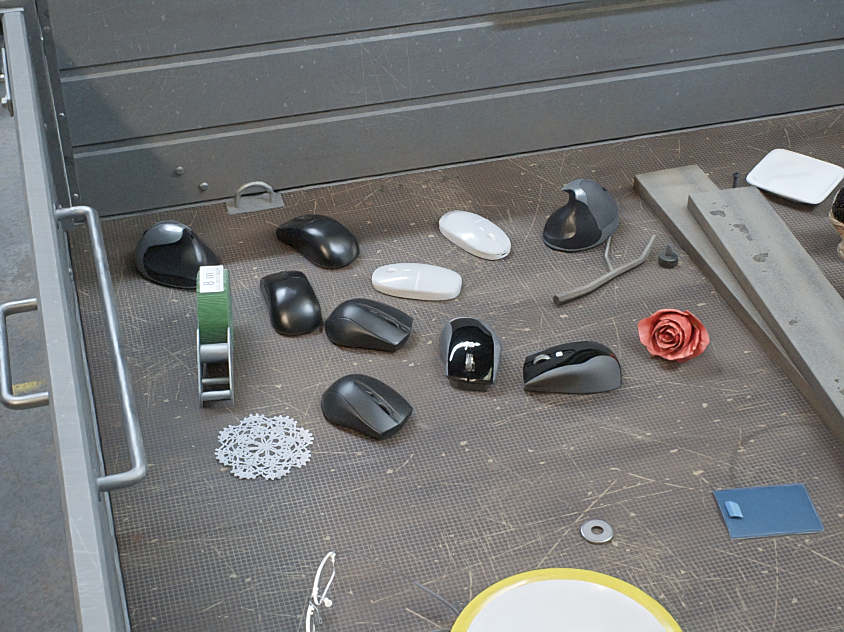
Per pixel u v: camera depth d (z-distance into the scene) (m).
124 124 1.874
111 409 1.636
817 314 1.698
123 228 1.927
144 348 1.724
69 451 1.108
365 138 1.986
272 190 1.963
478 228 1.882
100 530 1.047
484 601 1.347
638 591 1.354
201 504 1.516
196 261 1.809
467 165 2.050
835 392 1.587
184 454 1.577
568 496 1.523
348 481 1.542
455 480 1.543
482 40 1.947
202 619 1.392
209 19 1.822
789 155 2.037
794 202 1.970
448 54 1.945
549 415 1.625
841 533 1.479
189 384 1.671
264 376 1.682
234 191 1.978
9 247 2.863
